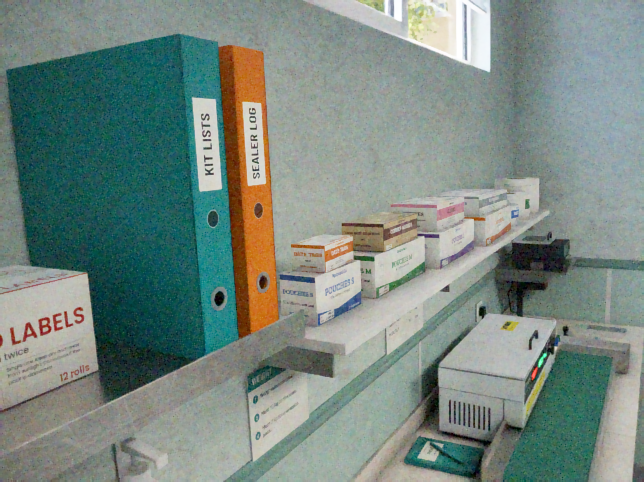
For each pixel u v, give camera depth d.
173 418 0.925
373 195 1.539
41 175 0.649
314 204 1.276
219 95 0.559
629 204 2.752
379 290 1.156
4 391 0.466
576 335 2.719
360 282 1.102
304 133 1.226
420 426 1.901
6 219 0.670
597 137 2.777
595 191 2.821
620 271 2.821
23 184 0.671
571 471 1.471
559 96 2.836
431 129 1.905
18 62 0.673
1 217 0.665
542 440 1.632
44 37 0.700
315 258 0.997
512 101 2.927
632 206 2.746
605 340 2.629
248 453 1.105
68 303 0.516
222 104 0.589
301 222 1.232
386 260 1.178
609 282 2.854
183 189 0.535
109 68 0.561
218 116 0.558
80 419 0.424
